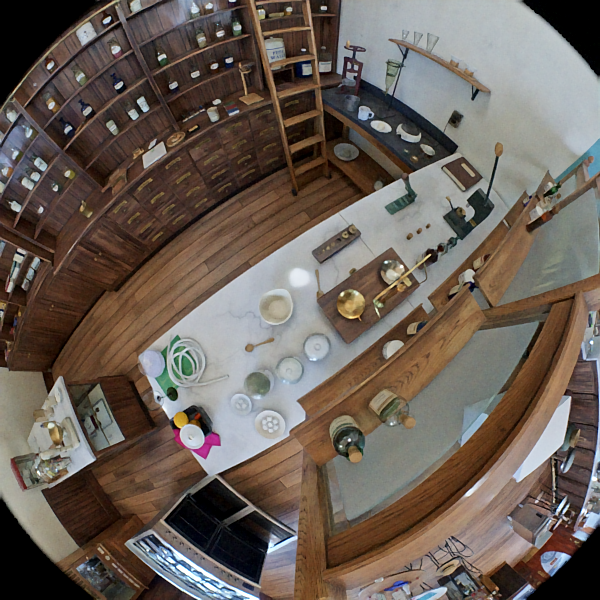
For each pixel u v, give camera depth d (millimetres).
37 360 1230
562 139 340
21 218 523
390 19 530
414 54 707
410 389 363
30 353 1068
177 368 805
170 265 1874
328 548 134
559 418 714
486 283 404
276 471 1510
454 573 878
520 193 845
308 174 2068
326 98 1245
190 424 651
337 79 1280
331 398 576
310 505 225
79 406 1128
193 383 780
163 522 765
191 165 1349
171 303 1799
